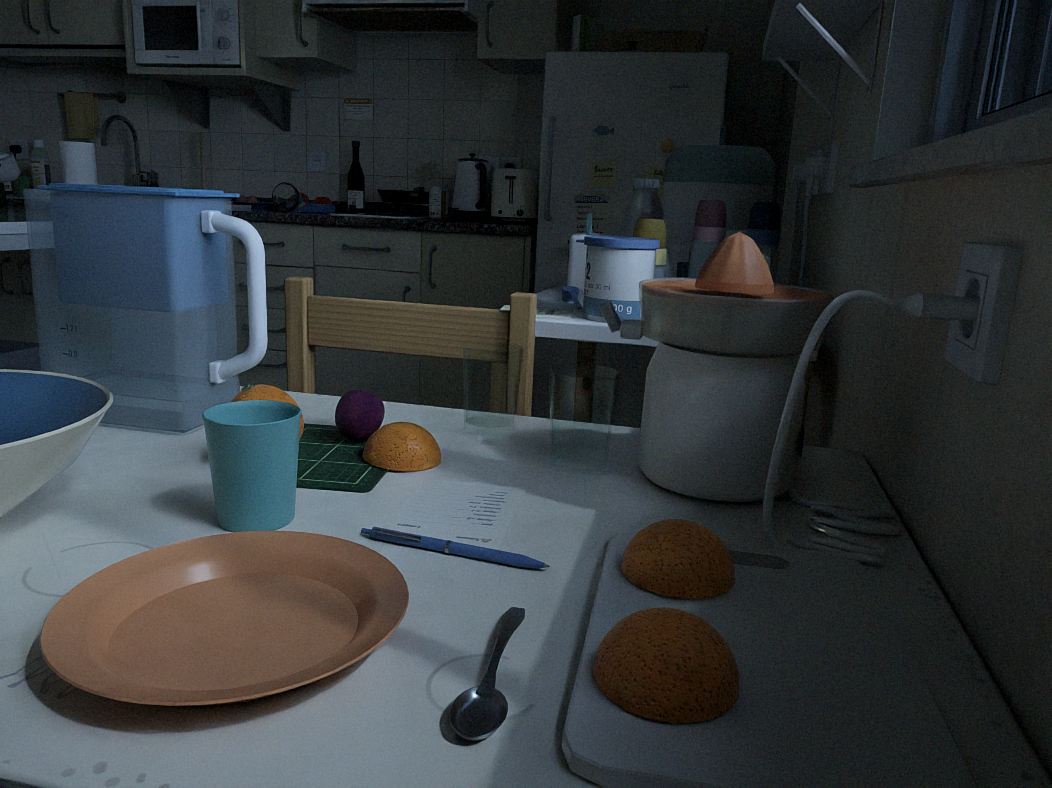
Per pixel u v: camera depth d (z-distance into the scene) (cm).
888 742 36.9
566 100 246.9
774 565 56.4
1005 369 48.9
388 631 42.5
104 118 352.9
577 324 113.9
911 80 97.7
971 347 52.6
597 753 35.3
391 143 325.8
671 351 69.3
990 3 90.1
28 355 271.0
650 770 34.4
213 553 51.4
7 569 51.8
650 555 50.4
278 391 72.4
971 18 93.8
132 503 63.3
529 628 47.6
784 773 34.6
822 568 54.6
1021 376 46.3
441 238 269.6
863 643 45.3
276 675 41.1
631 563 51.3
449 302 273.9
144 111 347.7
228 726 37.8
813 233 152.8
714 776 34.2
